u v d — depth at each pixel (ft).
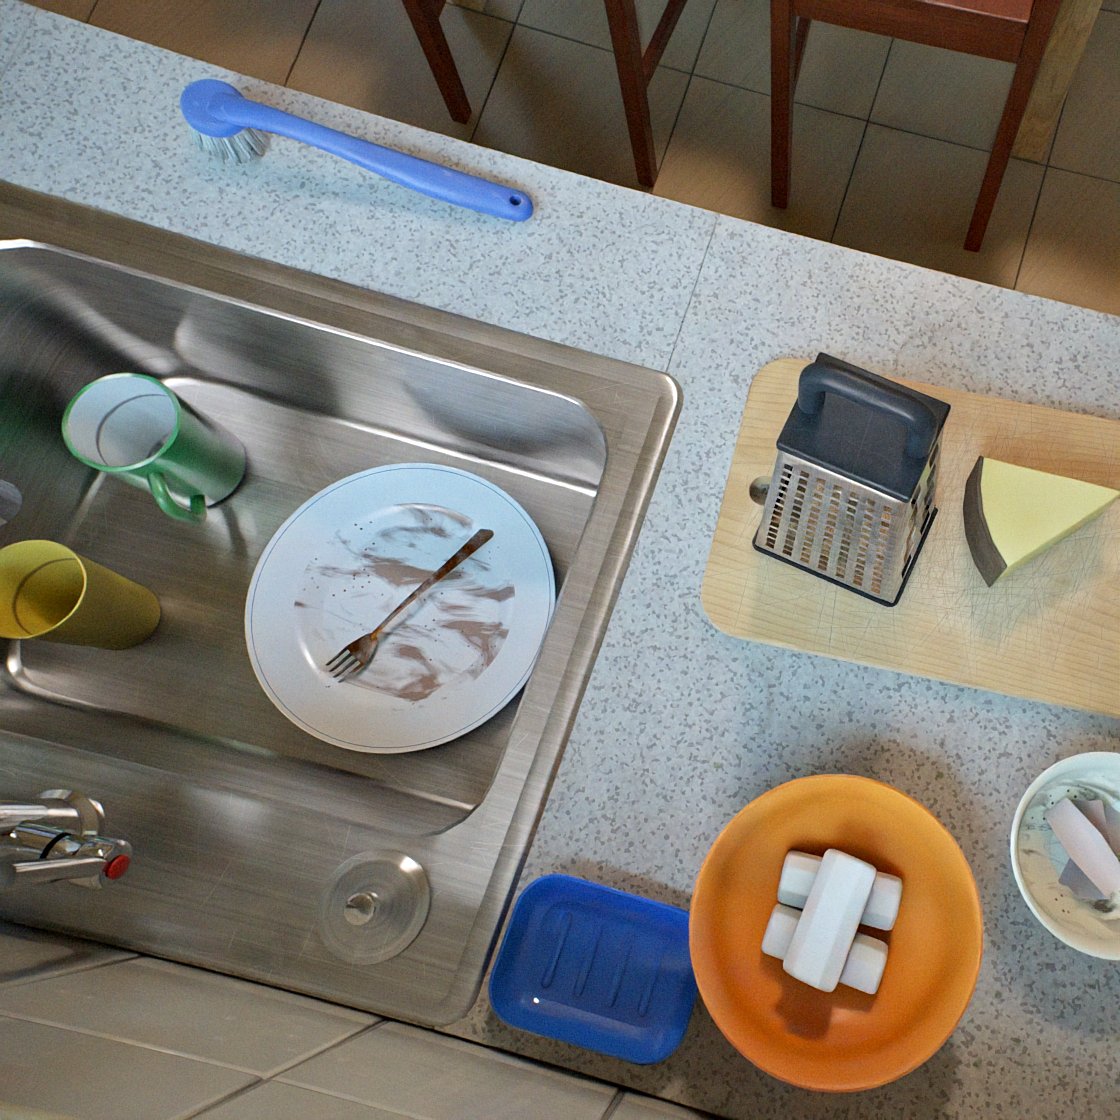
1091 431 2.308
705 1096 2.008
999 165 5.082
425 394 2.600
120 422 2.755
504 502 2.810
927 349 2.412
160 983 1.931
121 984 1.878
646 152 5.540
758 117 5.927
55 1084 1.428
